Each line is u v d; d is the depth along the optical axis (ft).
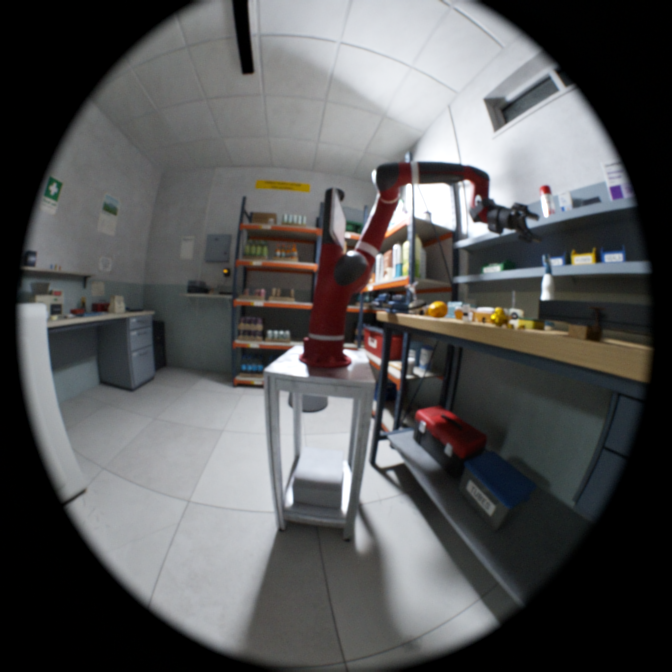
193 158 6.022
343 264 2.111
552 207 1.577
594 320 0.593
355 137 5.782
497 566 0.788
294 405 3.030
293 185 7.919
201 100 3.391
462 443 2.324
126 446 2.379
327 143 6.223
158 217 6.593
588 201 0.958
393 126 4.993
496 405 2.941
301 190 8.016
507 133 2.199
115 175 3.516
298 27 1.866
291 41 2.227
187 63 1.967
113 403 3.394
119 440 2.404
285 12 1.430
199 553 1.288
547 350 0.801
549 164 1.572
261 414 5.216
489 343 1.298
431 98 3.524
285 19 1.611
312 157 7.067
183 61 1.848
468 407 3.662
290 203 7.981
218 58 2.214
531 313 2.378
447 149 4.095
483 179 1.751
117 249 4.672
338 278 2.091
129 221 5.046
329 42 2.316
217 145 5.651
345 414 5.727
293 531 2.047
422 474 2.493
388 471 3.412
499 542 1.052
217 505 2.155
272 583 1.226
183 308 7.302
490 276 2.767
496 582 0.808
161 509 1.626
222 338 7.804
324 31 2.014
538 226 1.858
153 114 3.037
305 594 1.156
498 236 2.656
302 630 0.706
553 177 1.579
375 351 6.033
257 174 7.526
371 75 3.213
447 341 1.941
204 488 2.382
